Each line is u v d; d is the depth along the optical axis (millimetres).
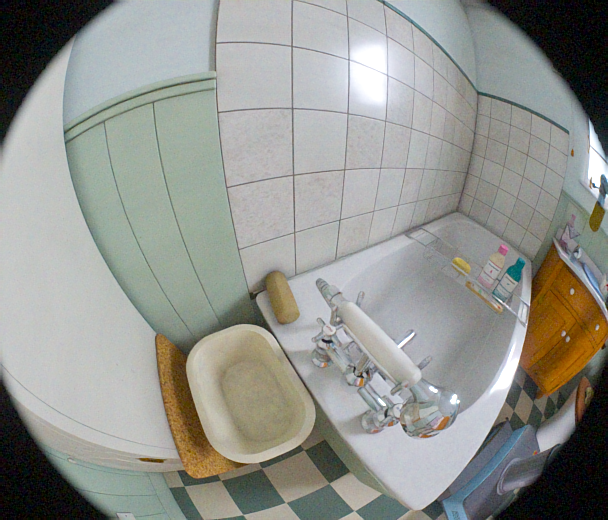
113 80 115
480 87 523
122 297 299
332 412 299
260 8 138
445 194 892
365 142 457
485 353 489
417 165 623
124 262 305
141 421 167
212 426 263
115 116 159
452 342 775
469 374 477
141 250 320
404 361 166
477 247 1005
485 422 196
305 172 428
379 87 366
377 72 333
